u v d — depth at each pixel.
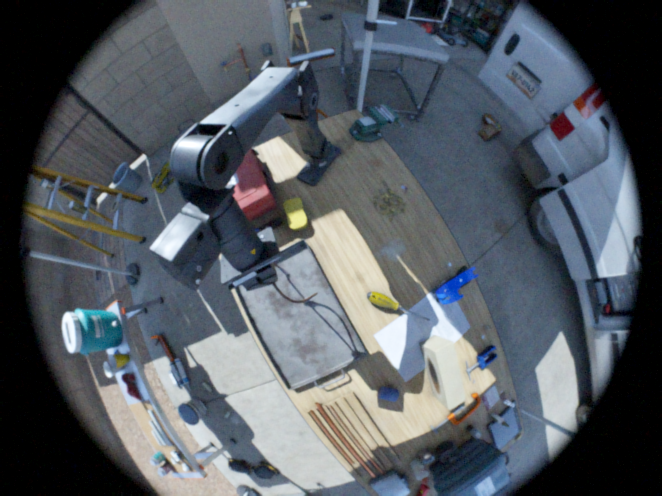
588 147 0.562
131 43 0.586
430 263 0.623
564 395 0.932
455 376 0.428
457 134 1.680
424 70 1.997
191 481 0.792
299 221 0.625
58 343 0.796
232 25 0.974
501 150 1.665
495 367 0.521
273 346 0.559
